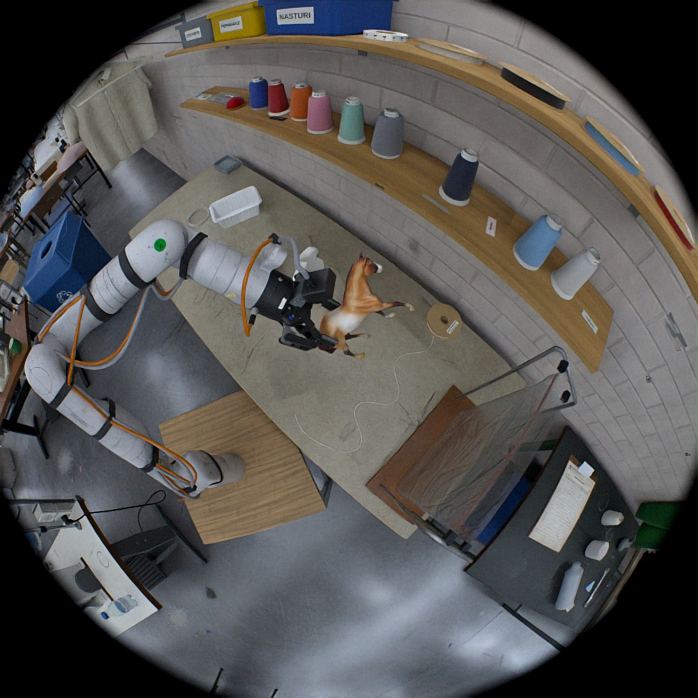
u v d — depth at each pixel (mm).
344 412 791
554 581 587
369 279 921
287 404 795
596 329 404
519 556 649
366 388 813
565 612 506
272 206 1024
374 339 858
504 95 199
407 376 825
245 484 838
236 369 822
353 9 202
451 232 460
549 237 359
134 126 1042
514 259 441
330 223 994
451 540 284
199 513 793
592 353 389
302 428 775
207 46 350
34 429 1308
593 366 383
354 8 201
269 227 988
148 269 325
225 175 1099
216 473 619
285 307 450
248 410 916
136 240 302
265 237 973
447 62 211
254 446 879
